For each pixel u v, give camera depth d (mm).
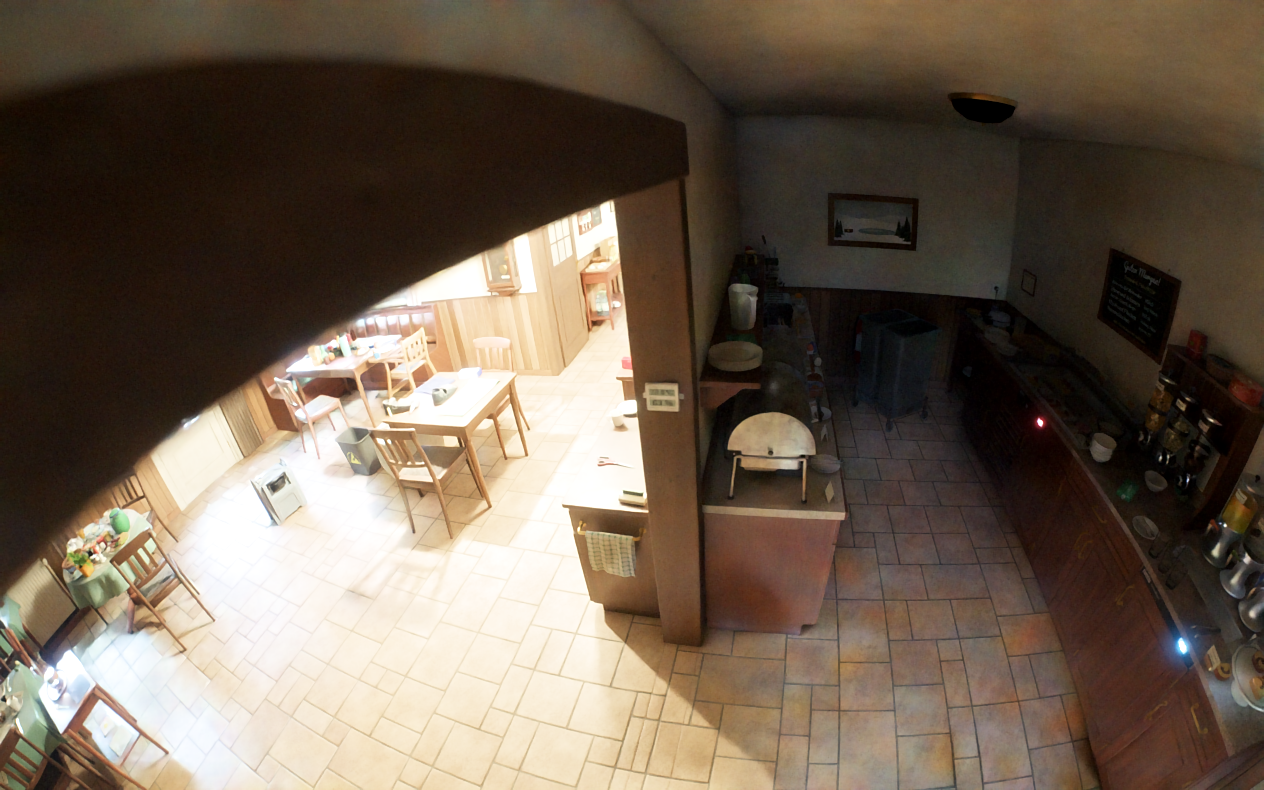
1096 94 867
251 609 2531
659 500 1850
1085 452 1843
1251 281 888
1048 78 893
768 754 1743
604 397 4810
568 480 3681
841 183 3676
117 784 1079
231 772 1471
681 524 1887
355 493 3719
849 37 947
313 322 224
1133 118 967
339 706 1980
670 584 2093
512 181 419
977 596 2242
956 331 4017
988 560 2444
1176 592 1010
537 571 2880
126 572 1918
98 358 105
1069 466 1936
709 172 1987
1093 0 338
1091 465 1751
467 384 3578
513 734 1922
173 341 141
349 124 222
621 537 2104
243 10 135
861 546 2763
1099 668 1349
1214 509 1117
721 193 2509
